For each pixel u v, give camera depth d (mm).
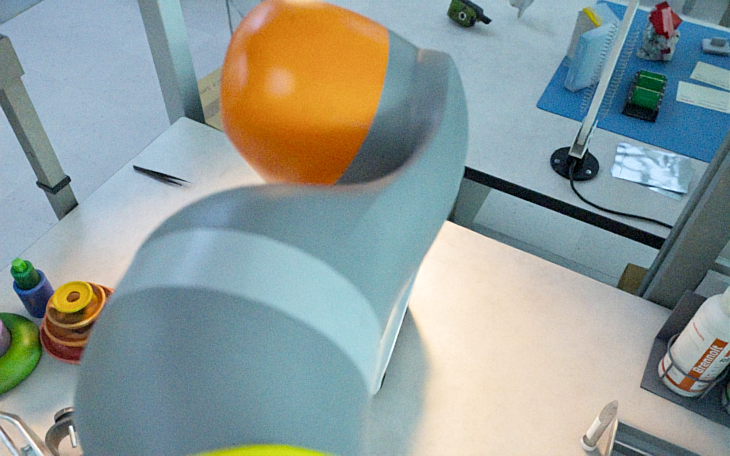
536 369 909
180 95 1313
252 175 1166
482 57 1422
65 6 3110
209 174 1167
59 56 2829
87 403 257
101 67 2776
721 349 788
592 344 936
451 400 876
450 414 863
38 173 1046
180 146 1217
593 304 983
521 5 1478
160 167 1179
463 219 1676
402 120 394
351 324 282
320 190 316
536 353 926
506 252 1051
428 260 1038
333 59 381
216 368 237
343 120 381
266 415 229
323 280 280
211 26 3000
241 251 274
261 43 378
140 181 1154
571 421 857
